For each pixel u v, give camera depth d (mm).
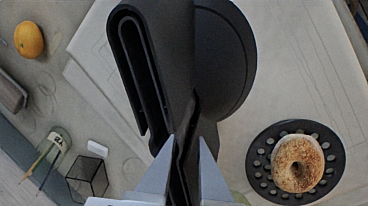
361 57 333
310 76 362
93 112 616
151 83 310
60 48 548
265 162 470
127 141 601
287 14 332
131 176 689
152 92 311
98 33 473
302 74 366
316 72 355
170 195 358
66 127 684
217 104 379
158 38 250
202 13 354
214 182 190
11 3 528
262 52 374
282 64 371
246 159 485
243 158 496
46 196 815
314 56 345
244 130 462
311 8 315
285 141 411
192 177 333
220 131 485
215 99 369
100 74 524
